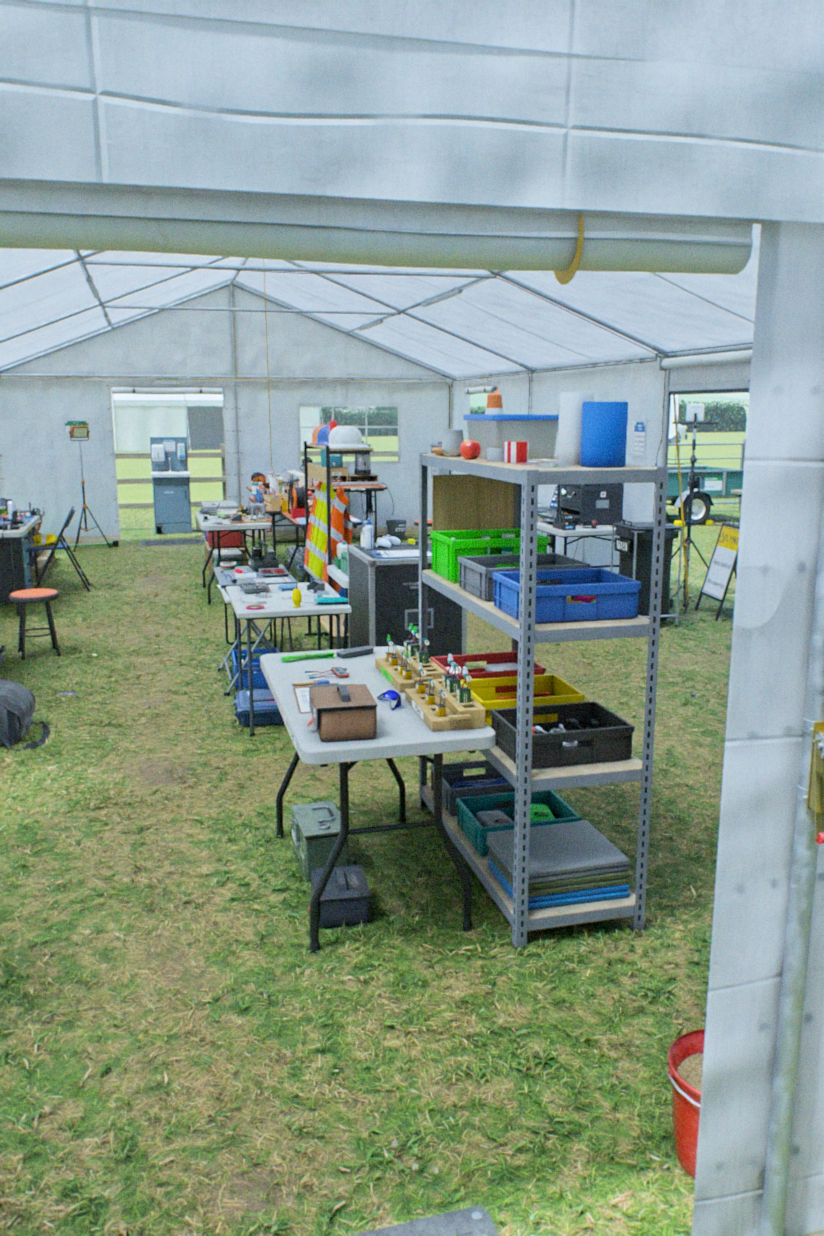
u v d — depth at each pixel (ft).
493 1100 8.163
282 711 10.874
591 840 11.304
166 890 11.746
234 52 4.068
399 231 4.526
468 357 38.426
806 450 5.271
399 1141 7.637
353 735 9.687
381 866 12.144
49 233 4.205
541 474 9.456
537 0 4.331
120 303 34.635
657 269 5.000
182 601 29.594
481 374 40.776
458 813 12.689
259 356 42.429
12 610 28.282
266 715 17.779
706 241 4.917
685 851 12.675
